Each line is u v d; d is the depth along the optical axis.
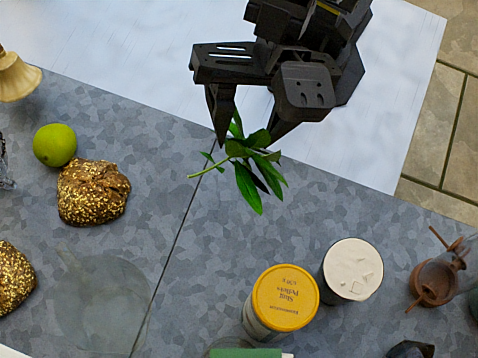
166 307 0.951
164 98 1.226
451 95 2.122
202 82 0.611
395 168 1.221
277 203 1.017
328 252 0.866
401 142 1.240
